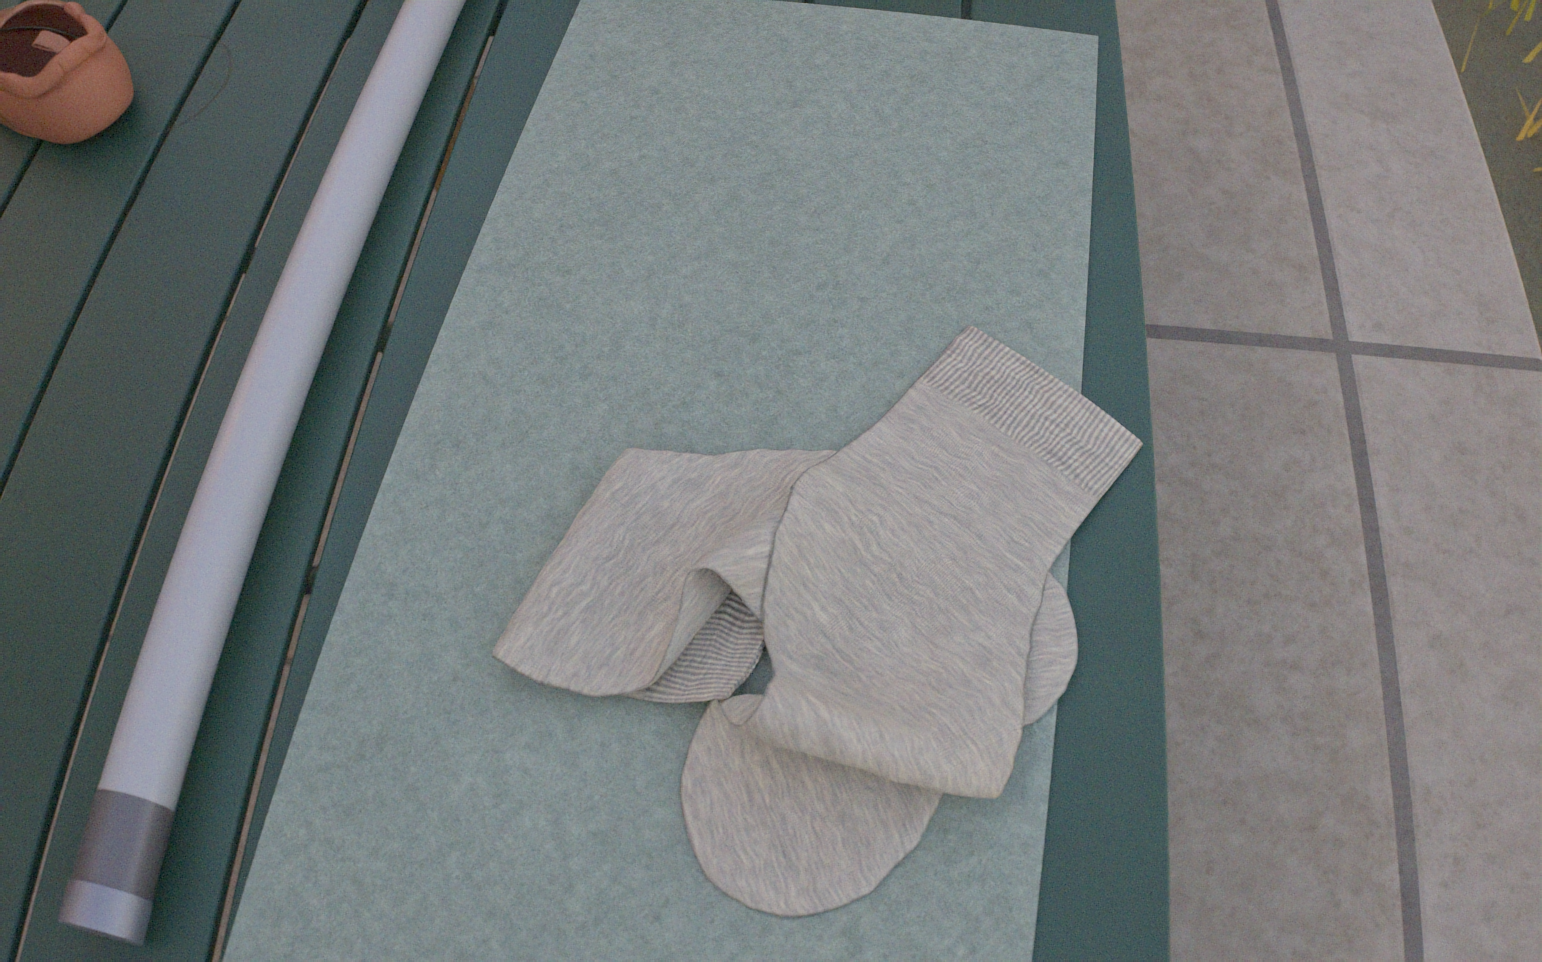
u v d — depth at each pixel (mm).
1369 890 452
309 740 352
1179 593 518
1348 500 539
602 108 481
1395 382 572
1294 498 540
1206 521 535
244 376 394
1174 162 643
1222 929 447
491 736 353
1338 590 517
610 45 500
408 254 452
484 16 516
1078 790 346
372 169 445
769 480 390
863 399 410
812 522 364
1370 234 619
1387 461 549
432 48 482
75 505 396
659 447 401
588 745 351
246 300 439
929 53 494
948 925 325
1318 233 619
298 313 407
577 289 435
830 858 332
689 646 364
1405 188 636
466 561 381
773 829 336
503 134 479
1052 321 425
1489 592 515
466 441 404
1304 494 541
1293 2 714
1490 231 621
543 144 471
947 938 323
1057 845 338
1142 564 381
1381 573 521
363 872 332
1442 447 553
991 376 411
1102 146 471
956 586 368
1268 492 542
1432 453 551
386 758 349
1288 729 487
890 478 388
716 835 336
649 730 354
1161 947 322
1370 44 696
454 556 382
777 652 360
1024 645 360
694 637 365
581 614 362
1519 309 594
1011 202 453
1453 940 440
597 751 351
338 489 1228
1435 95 674
